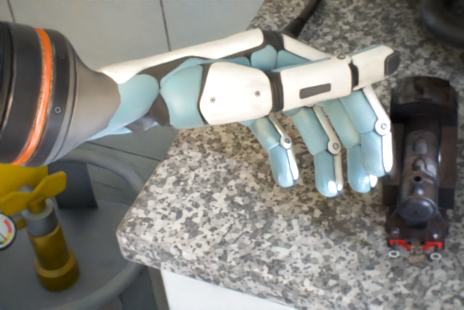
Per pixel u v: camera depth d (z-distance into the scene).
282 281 0.600
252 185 0.644
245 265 0.607
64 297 1.187
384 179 0.596
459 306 0.576
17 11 1.363
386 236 0.610
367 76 0.546
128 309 1.129
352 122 0.588
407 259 0.599
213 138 0.672
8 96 0.492
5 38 0.498
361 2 0.742
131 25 1.298
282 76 0.531
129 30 1.305
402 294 0.584
